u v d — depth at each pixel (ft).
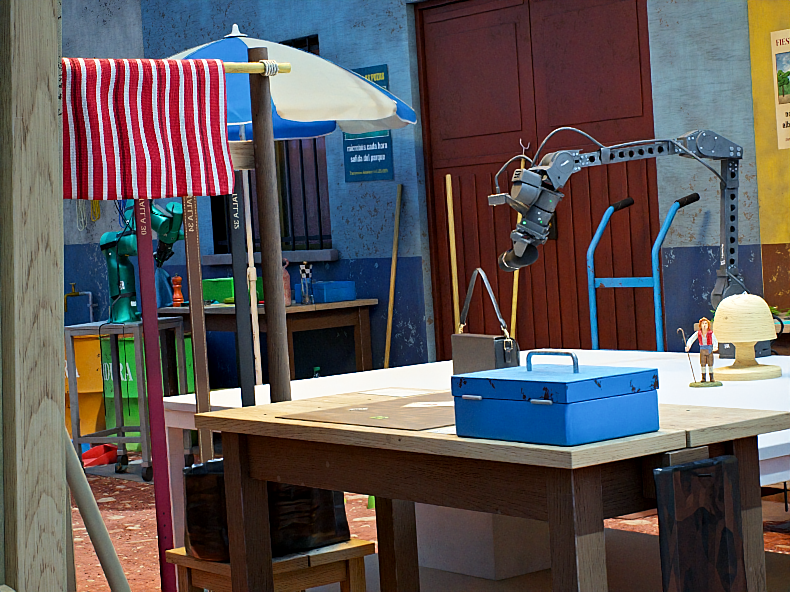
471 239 25.430
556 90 23.733
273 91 21.880
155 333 11.704
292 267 28.771
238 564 10.181
